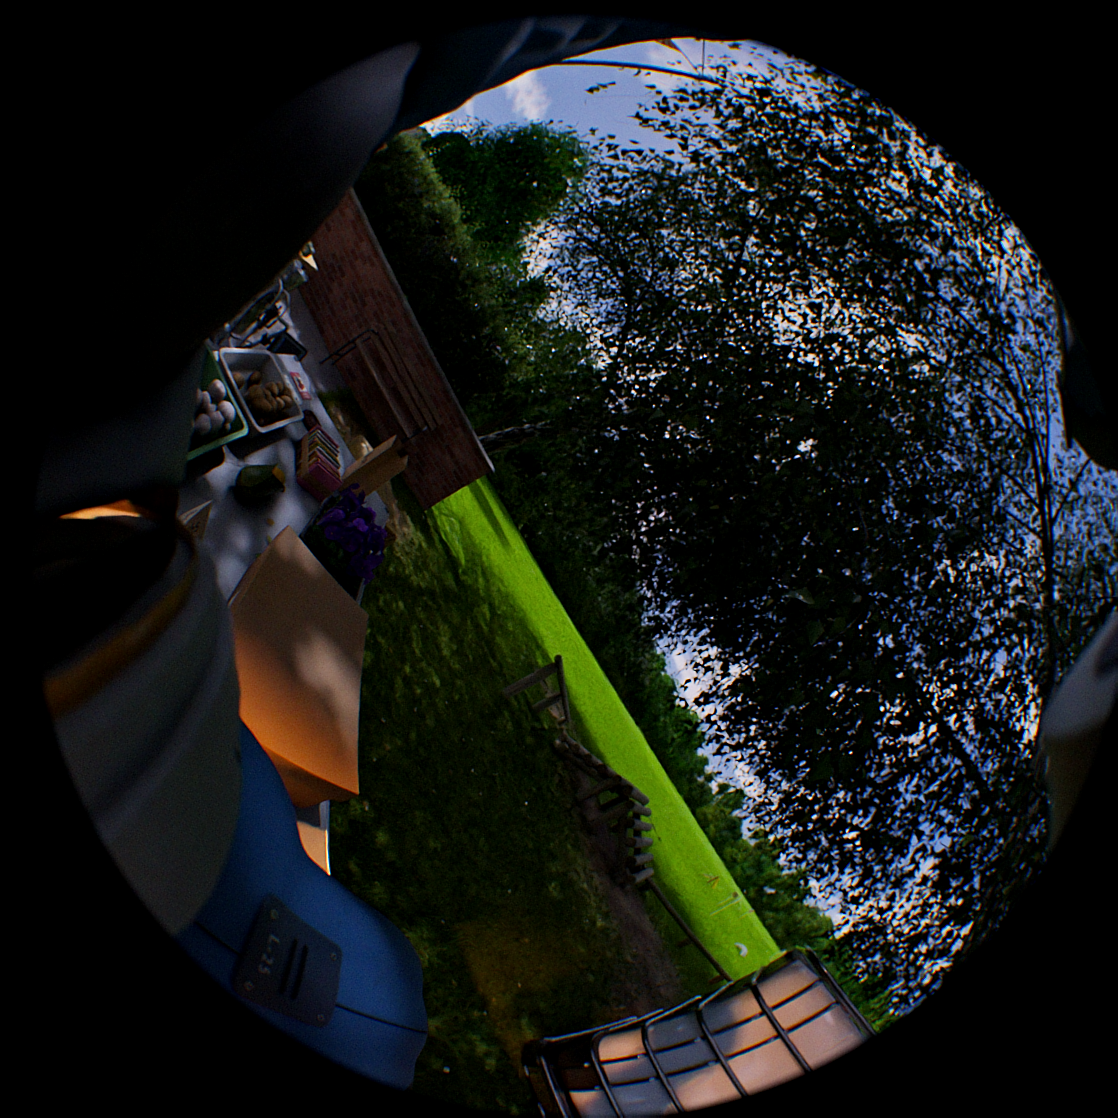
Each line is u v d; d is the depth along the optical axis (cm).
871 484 97.1
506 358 422.3
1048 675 64.8
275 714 21.7
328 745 26.4
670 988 140.4
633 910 239.2
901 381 91.2
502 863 147.3
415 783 135.3
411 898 78.2
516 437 518.8
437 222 285.7
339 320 270.3
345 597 44.9
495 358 401.0
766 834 131.1
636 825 309.0
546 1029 49.2
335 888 5.4
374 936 5.2
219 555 30.6
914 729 67.0
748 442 214.4
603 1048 30.9
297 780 21.7
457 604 376.5
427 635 255.3
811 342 111.8
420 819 119.7
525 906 129.7
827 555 135.3
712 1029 28.8
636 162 200.7
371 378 325.5
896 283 102.9
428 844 111.5
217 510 32.0
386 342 295.3
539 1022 52.4
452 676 257.8
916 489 57.2
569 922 146.4
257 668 22.2
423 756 156.8
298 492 58.5
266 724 20.0
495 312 386.8
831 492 88.7
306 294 231.2
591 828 317.2
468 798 168.3
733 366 104.4
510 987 67.0
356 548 57.5
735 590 216.1
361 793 98.8
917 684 100.8
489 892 117.9
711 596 143.9
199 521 24.4
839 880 106.4
